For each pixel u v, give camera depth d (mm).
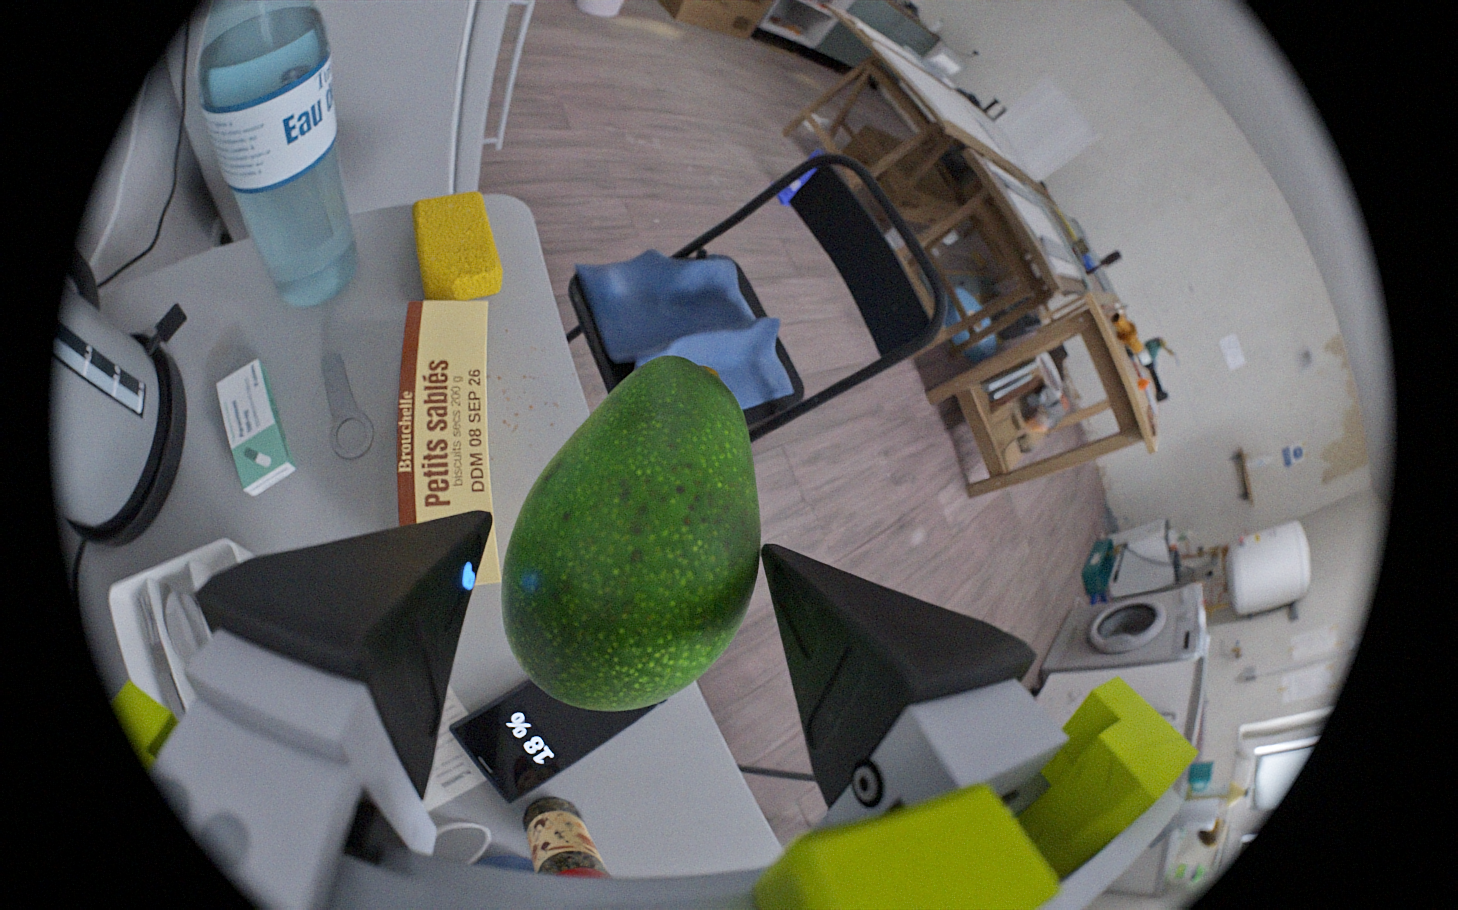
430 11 354
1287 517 1480
